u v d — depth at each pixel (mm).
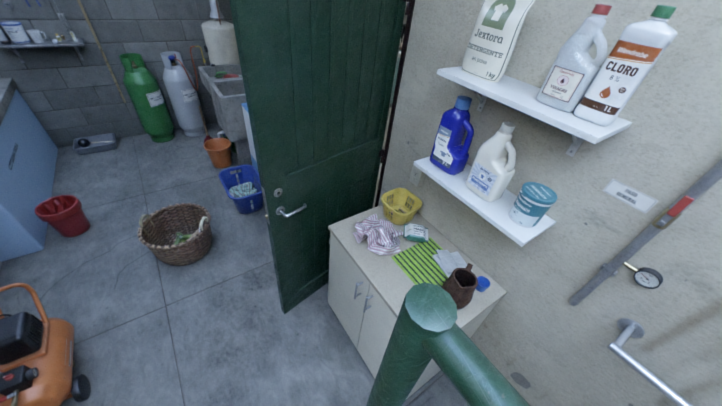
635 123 820
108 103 3337
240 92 3116
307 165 1460
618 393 1092
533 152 1076
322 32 1129
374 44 1349
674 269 847
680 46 711
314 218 1736
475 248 1457
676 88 737
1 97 2504
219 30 3156
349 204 1932
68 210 2274
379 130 1716
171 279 2210
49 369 1464
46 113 3102
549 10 904
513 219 1051
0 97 2503
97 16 2898
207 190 3014
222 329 1966
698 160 743
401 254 1479
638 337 974
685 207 746
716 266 775
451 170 1231
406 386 286
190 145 3617
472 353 205
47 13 2714
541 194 979
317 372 1822
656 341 941
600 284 1025
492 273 1416
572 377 1231
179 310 2037
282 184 1383
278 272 1747
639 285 930
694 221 782
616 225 931
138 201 2799
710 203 749
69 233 2383
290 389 1739
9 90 2673
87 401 1610
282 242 1620
